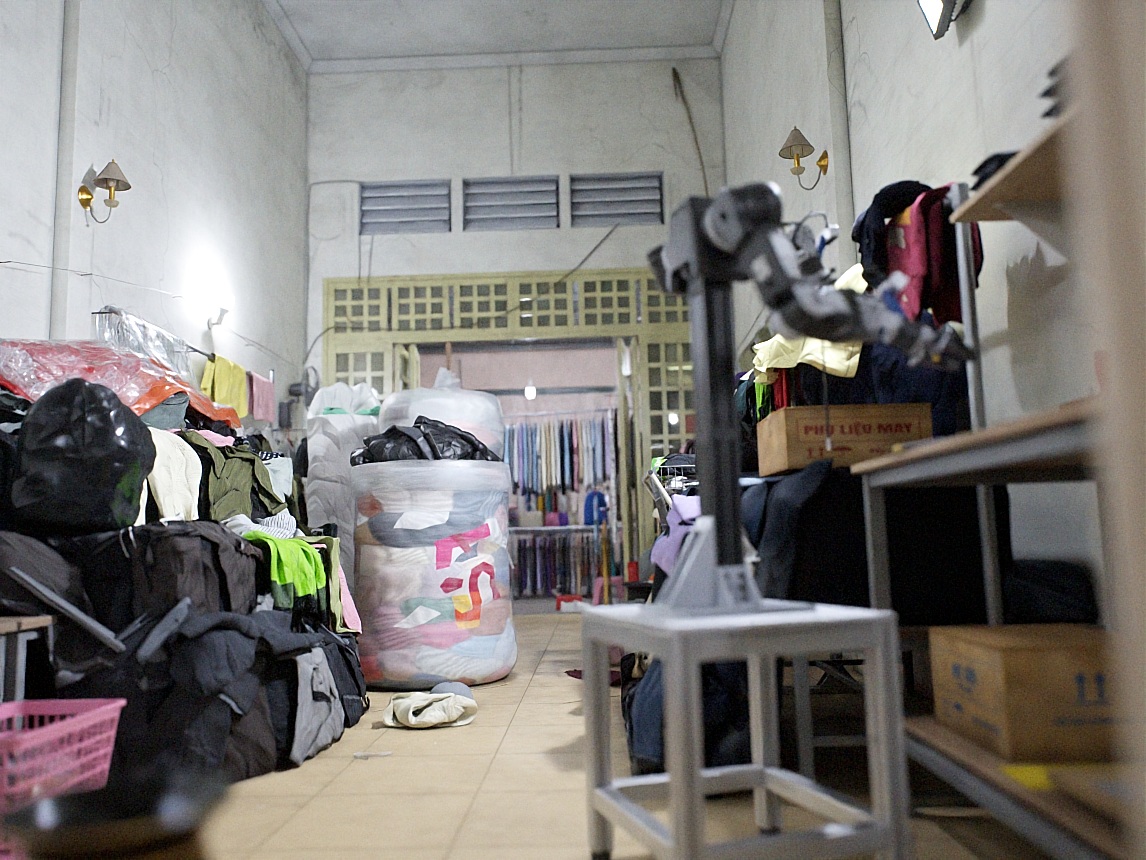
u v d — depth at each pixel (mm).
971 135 2829
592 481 9340
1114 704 1606
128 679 2312
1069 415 1134
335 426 5331
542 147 7960
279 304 7215
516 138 7977
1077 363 2248
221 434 4446
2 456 2688
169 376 4304
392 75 8083
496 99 8027
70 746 1889
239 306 6395
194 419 4374
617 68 8029
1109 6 433
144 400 3778
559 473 9360
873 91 3780
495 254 7855
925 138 3214
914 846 1777
